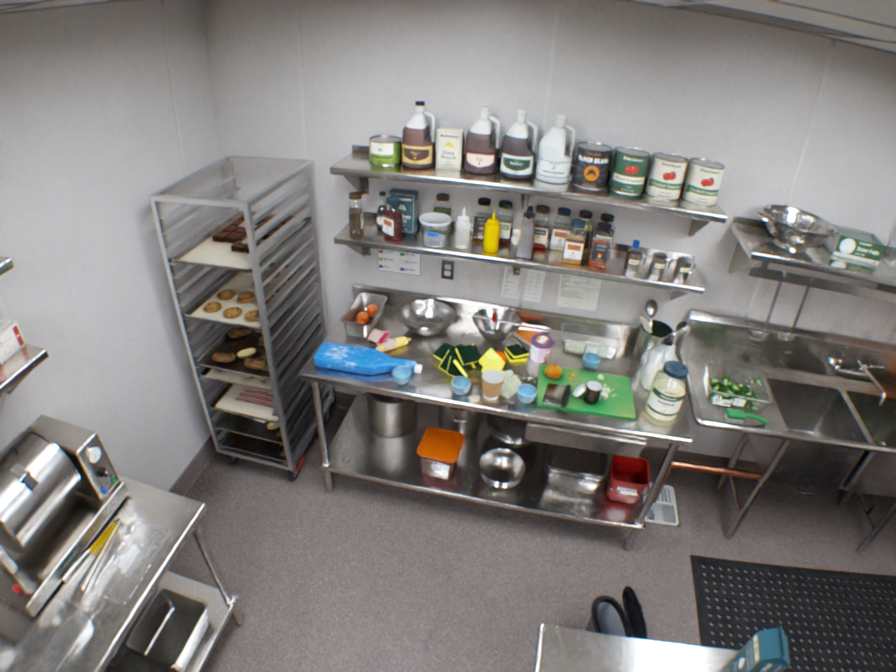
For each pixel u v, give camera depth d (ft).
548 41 7.078
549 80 7.373
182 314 8.201
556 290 9.237
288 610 7.870
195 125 8.350
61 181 5.871
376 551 8.912
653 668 4.534
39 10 4.844
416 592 8.283
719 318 8.592
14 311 5.489
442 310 9.558
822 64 6.250
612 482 8.725
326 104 8.311
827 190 7.162
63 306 6.278
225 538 8.912
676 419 7.587
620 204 7.194
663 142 7.468
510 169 7.584
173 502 5.986
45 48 5.101
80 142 6.036
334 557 8.762
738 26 6.318
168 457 9.085
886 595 7.821
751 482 10.341
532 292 9.363
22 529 4.439
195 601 6.605
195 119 8.313
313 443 11.019
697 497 10.035
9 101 4.827
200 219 9.036
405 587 8.352
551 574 8.621
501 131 7.959
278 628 7.596
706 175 6.941
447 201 8.796
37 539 5.034
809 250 7.130
